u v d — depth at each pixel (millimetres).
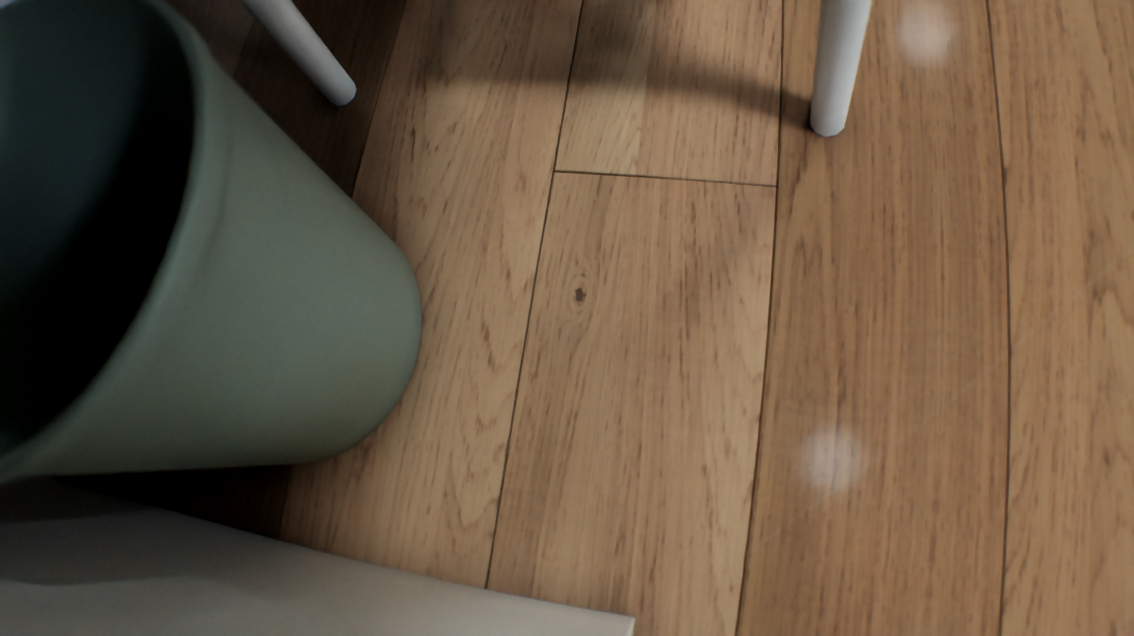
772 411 399
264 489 445
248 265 250
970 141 419
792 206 431
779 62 460
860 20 322
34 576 246
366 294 360
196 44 232
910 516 368
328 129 515
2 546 275
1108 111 406
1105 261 382
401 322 413
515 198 468
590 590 390
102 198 373
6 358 317
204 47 240
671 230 441
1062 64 421
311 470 442
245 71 551
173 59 301
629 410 415
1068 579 341
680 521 392
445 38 518
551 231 456
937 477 371
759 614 369
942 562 357
